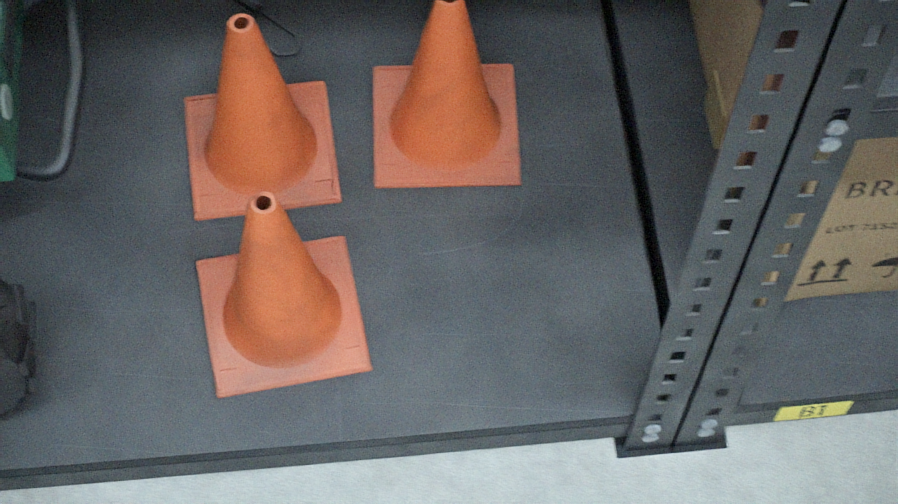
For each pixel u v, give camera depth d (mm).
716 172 885
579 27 1391
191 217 1291
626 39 1385
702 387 1166
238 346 1226
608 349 1239
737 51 1228
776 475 1264
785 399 1220
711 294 1026
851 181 1092
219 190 1299
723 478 1262
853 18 764
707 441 1269
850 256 1198
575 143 1332
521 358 1234
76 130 1180
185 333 1240
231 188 1298
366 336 1241
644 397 1171
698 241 958
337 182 1302
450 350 1236
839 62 798
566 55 1376
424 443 1218
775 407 1229
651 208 1307
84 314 1246
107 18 1388
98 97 1347
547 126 1339
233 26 1163
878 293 1267
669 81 1364
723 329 1077
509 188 1309
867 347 1243
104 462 1187
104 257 1271
